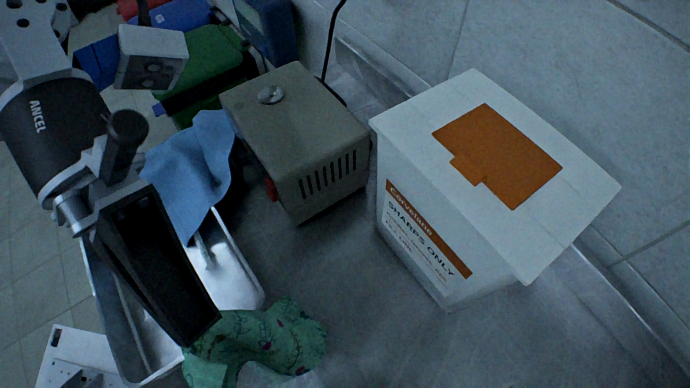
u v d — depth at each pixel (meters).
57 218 0.140
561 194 0.207
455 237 0.231
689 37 0.160
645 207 0.250
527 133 0.237
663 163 0.218
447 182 0.215
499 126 0.236
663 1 0.163
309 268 0.386
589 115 0.260
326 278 0.379
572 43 0.239
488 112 0.244
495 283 0.215
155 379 0.284
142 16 0.185
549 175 0.212
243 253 0.398
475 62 0.344
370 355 0.332
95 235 0.151
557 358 0.318
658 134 0.212
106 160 0.108
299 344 0.245
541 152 0.222
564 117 0.284
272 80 0.396
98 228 0.137
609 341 0.321
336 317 0.355
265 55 0.704
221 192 0.404
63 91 0.130
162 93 0.967
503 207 0.204
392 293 0.367
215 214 0.377
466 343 0.334
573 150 0.227
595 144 0.268
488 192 0.210
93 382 0.573
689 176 0.202
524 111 0.249
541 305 0.350
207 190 0.393
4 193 1.463
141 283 0.135
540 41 0.264
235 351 0.223
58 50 0.127
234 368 0.242
